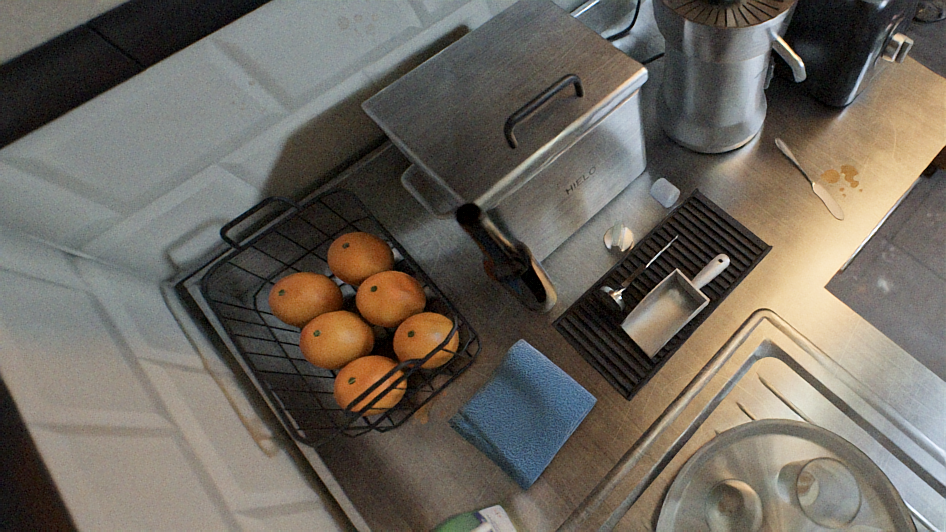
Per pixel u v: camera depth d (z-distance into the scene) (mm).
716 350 569
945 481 508
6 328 335
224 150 500
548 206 533
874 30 601
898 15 622
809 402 548
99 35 375
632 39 778
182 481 350
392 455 523
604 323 575
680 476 497
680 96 611
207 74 445
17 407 294
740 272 605
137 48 393
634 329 569
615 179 614
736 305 592
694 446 529
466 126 473
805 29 649
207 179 504
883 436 527
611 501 502
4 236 402
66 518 265
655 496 509
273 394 446
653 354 544
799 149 687
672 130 669
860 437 532
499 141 465
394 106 484
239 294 596
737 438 525
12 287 367
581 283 605
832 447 521
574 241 629
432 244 628
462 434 529
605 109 493
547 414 522
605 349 562
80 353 369
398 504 504
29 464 270
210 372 480
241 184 534
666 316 576
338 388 480
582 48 515
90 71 381
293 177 573
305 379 557
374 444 528
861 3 585
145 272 517
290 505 422
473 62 507
